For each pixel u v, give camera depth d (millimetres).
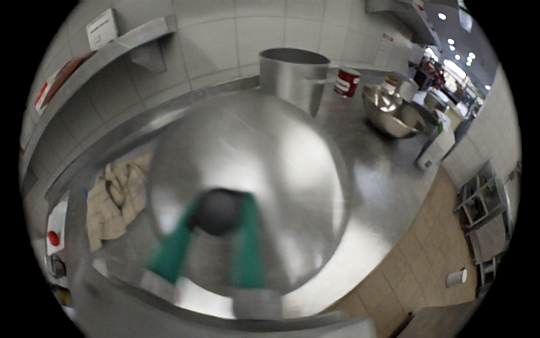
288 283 113
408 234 1007
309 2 368
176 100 461
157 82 390
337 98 572
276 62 305
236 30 389
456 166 1232
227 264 112
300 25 453
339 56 654
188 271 117
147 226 255
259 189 116
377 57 745
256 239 73
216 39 386
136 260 204
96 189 244
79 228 192
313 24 462
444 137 247
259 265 61
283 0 342
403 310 559
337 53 633
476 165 798
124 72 284
